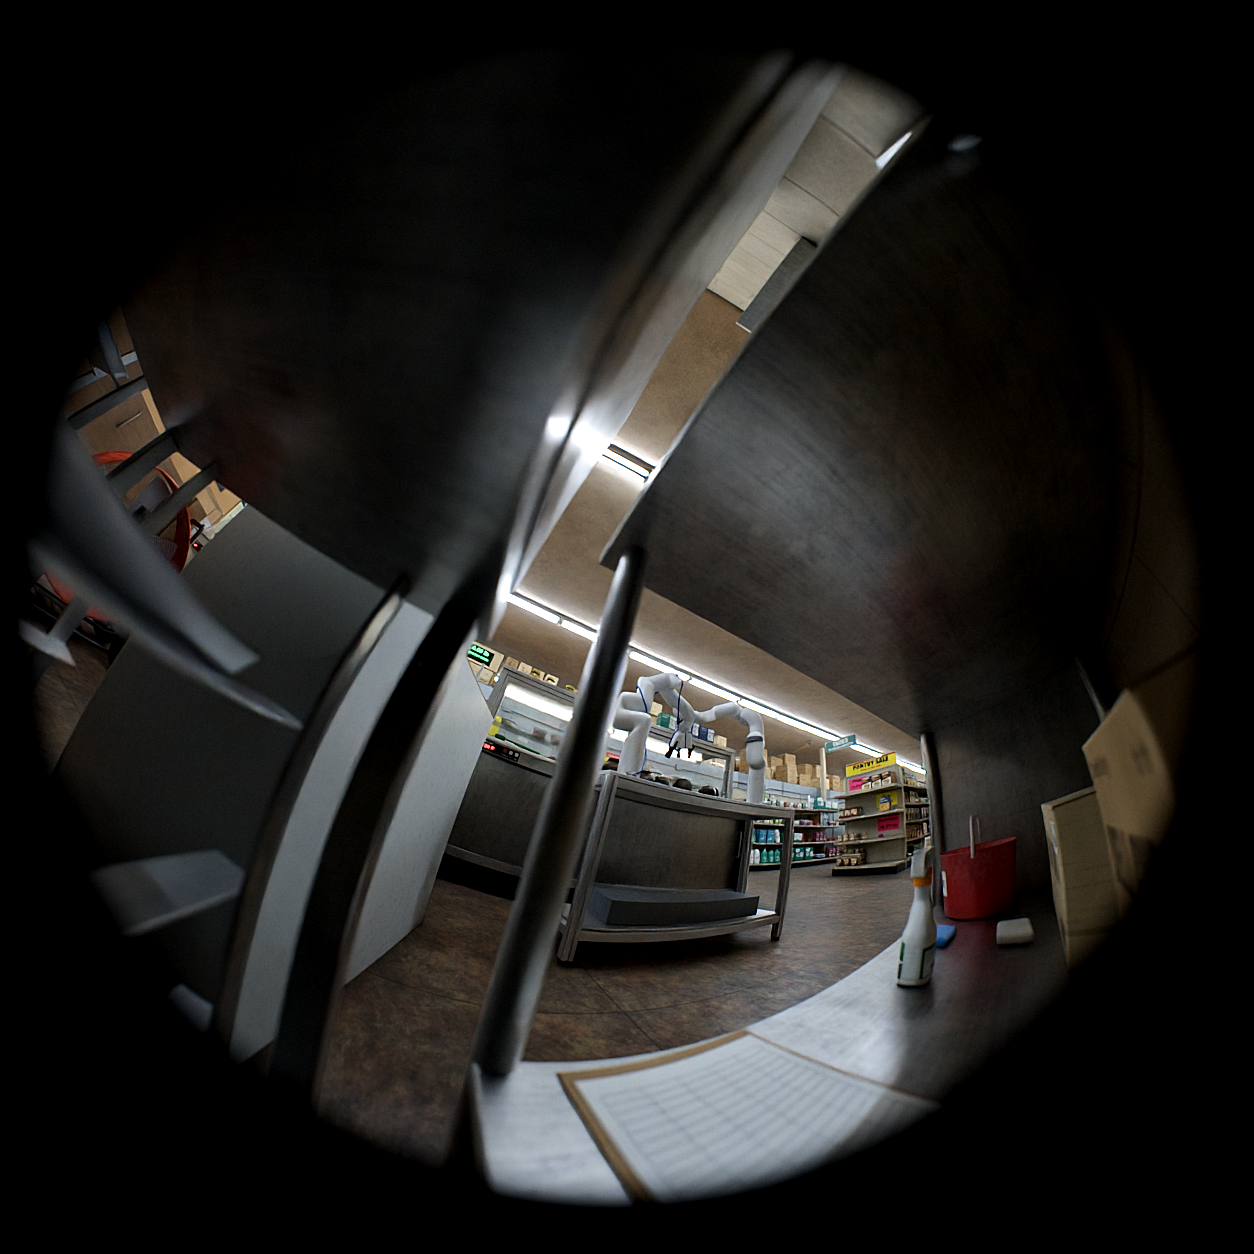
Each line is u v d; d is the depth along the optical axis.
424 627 0.410
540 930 0.147
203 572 0.246
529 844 1.210
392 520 0.185
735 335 1.580
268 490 0.180
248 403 0.102
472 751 0.810
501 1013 0.091
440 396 0.112
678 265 0.119
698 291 0.314
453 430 0.126
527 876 0.178
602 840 0.826
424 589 0.244
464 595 0.236
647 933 0.685
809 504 0.308
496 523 0.170
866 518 0.294
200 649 0.062
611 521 3.176
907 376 0.161
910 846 2.322
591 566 3.746
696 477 0.324
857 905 1.103
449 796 0.669
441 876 0.969
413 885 0.463
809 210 0.184
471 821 1.158
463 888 0.939
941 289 0.079
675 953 0.720
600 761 0.252
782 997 0.344
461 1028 0.174
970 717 0.562
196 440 0.124
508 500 0.156
